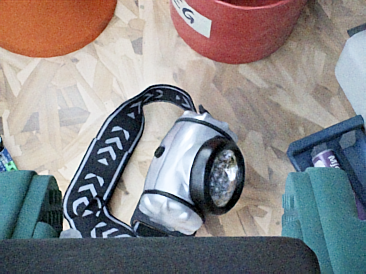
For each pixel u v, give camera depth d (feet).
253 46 2.088
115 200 2.049
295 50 2.202
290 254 0.296
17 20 2.108
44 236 0.532
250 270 0.288
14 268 0.291
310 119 2.144
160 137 2.106
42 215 0.561
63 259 0.295
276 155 2.108
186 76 2.161
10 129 2.091
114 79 2.148
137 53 2.174
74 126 2.102
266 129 2.129
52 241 0.306
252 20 1.960
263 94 2.158
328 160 2.031
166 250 0.299
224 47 2.092
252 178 2.086
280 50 2.199
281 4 1.920
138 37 2.188
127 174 2.071
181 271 0.288
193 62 2.175
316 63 2.193
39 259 0.295
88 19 2.145
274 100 2.154
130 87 2.143
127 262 0.293
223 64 2.178
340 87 2.176
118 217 2.036
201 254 0.296
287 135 2.127
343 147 2.084
